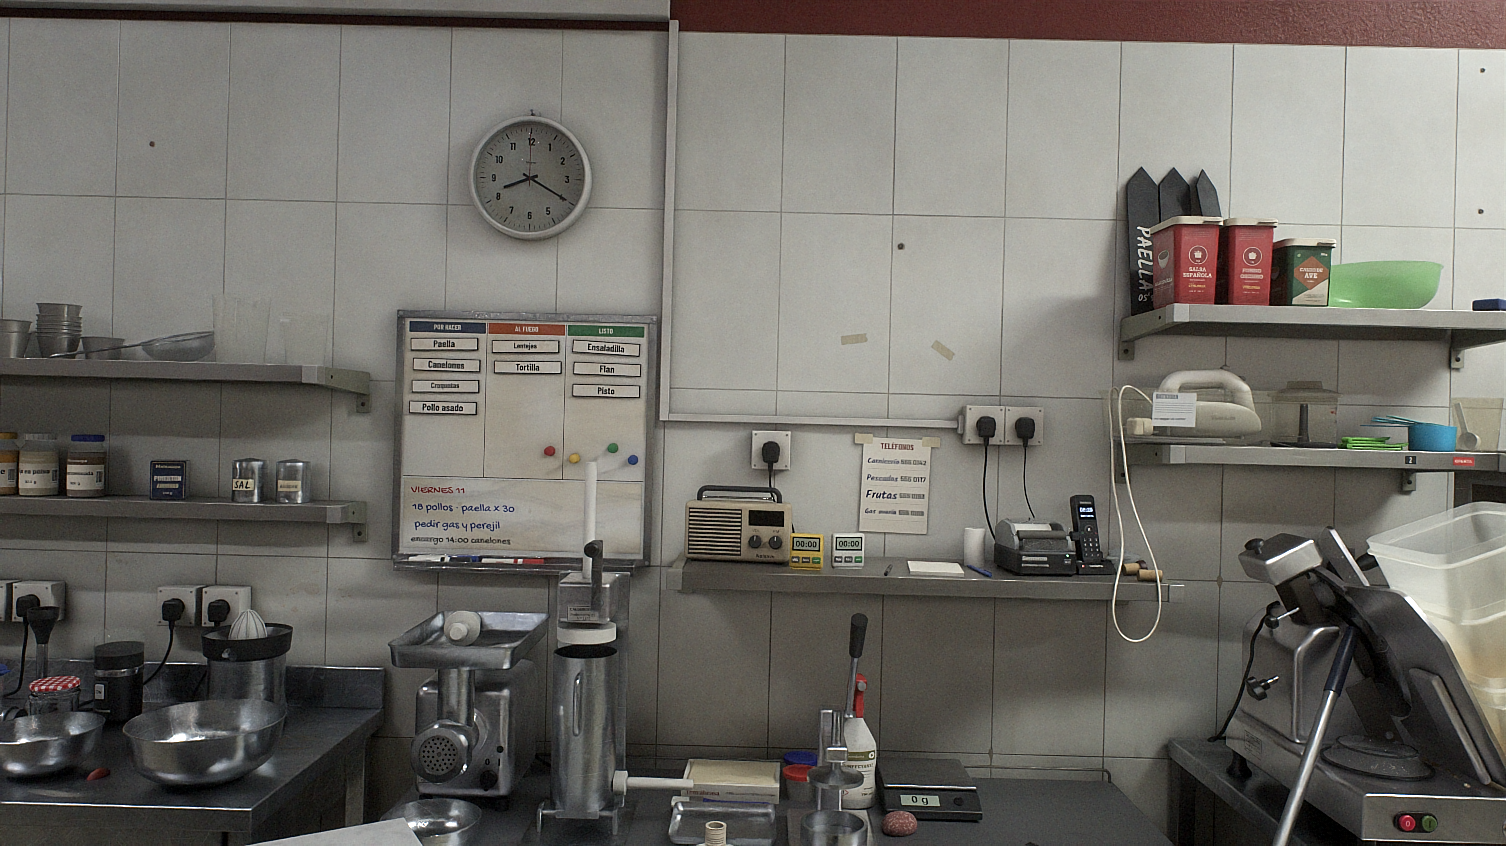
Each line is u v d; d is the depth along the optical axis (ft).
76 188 7.531
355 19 7.540
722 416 7.437
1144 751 7.465
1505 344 7.445
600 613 6.198
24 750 5.730
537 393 7.443
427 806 6.172
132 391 7.526
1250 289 6.679
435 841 5.667
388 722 7.510
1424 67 7.450
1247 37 7.486
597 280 7.499
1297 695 6.049
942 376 7.478
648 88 7.497
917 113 7.481
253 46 7.523
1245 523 7.459
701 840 6.068
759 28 7.515
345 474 7.514
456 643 6.764
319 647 7.514
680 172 7.496
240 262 7.521
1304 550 6.098
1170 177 7.437
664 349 7.440
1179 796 7.247
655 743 7.496
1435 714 5.512
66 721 6.299
